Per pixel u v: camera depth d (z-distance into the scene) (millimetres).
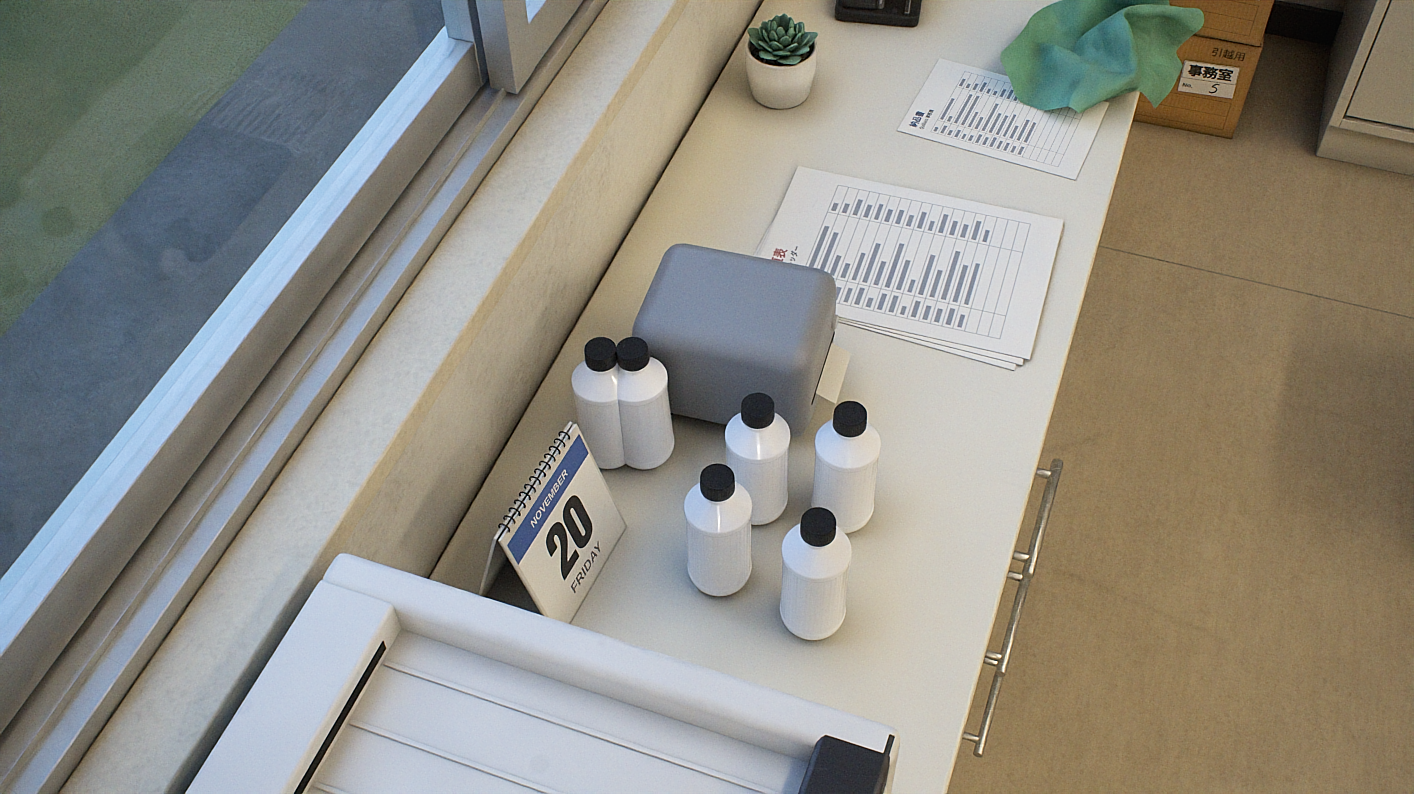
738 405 1309
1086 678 2008
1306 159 2704
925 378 1399
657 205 1568
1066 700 1986
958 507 1299
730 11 1713
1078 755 1933
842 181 1580
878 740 893
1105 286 2499
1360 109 2570
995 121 1646
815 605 1160
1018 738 1951
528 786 908
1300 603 2079
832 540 1120
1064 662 2025
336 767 921
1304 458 2248
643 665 930
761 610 1233
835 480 1215
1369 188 2648
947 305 1455
